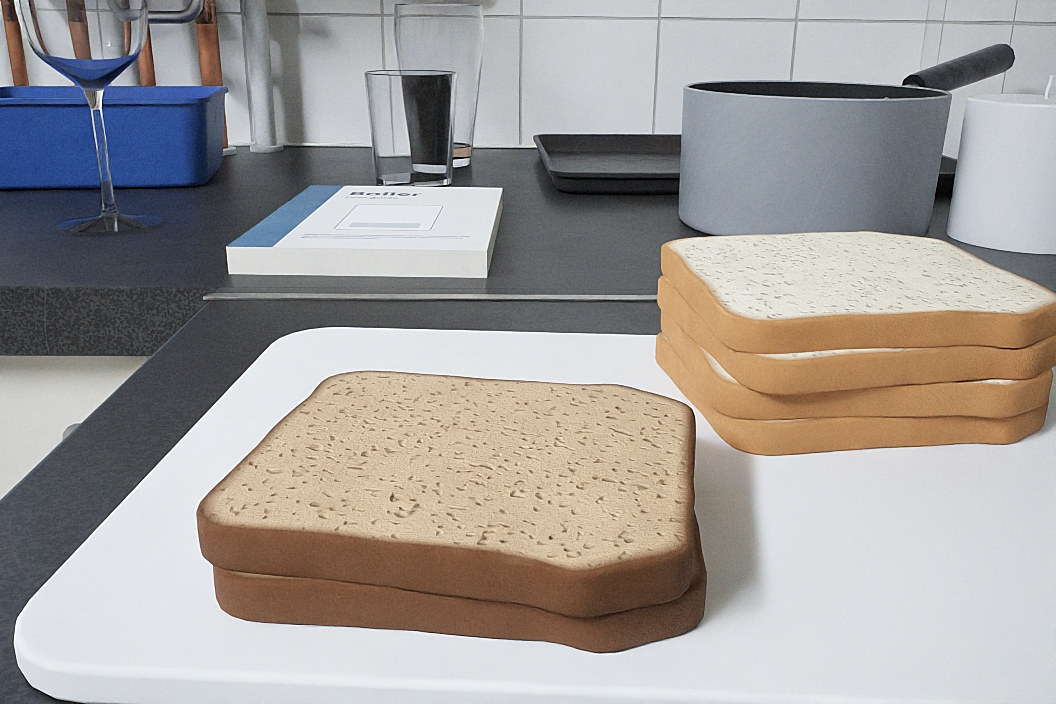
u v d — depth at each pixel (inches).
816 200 24.12
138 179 31.77
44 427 22.58
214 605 8.94
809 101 23.38
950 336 11.92
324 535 8.40
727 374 12.32
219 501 8.97
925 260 13.89
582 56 41.74
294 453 9.88
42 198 30.22
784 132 23.82
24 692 8.36
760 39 41.67
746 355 11.79
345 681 7.99
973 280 13.03
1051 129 23.58
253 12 38.98
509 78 41.97
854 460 12.04
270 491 9.12
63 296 20.67
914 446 12.41
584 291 20.74
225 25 41.01
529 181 34.38
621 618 8.20
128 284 20.85
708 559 9.80
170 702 8.13
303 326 18.20
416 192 28.39
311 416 10.73
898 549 10.03
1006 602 9.14
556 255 23.82
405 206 26.31
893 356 11.81
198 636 8.50
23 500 11.63
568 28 41.35
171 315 20.86
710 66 41.99
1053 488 11.38
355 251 21.57
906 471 11.76
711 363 12.67
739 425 12.14
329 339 16.26
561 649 8.38
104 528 10.25
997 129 24.32
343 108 42.24
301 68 41.65
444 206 26.38
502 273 22.10
